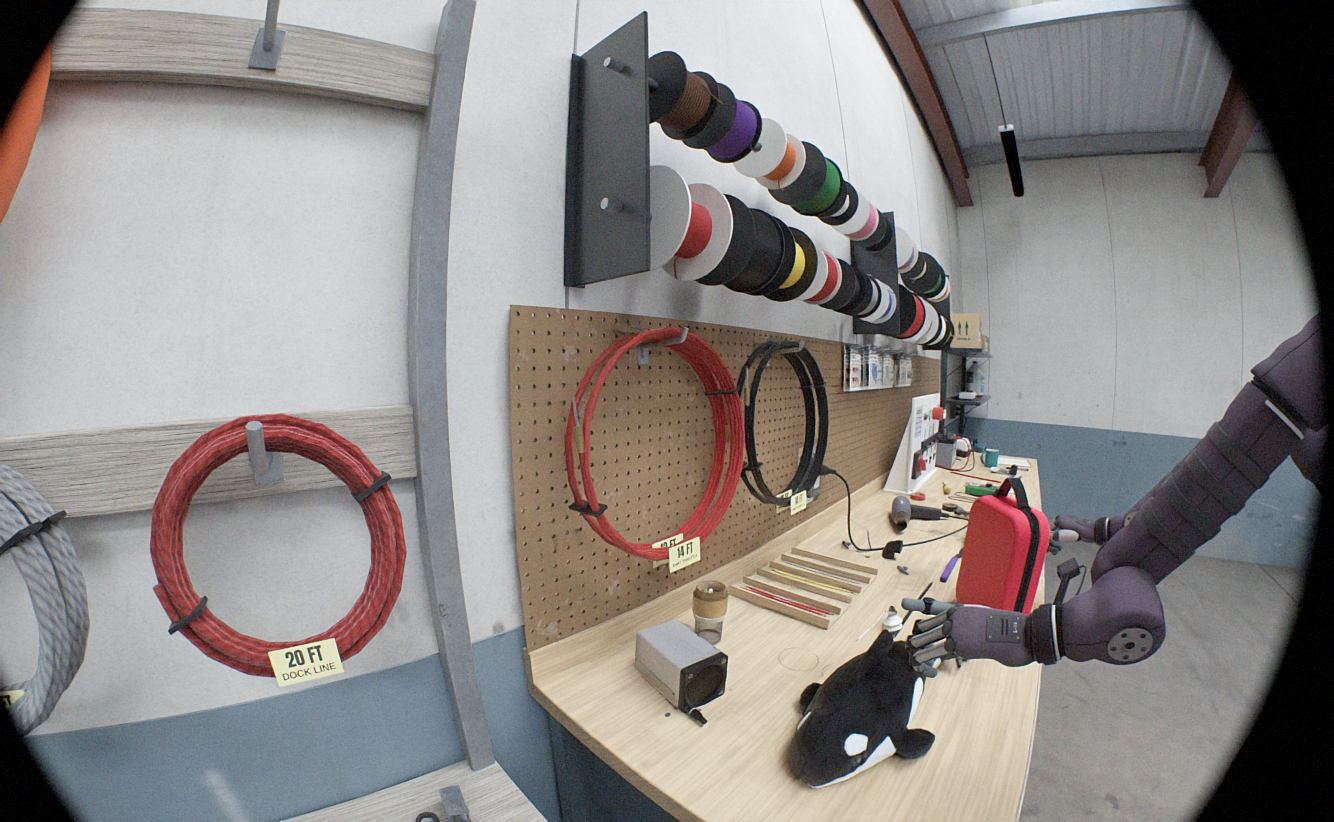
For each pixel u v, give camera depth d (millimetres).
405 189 501
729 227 642
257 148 365
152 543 277
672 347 798
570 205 667
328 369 465
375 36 426
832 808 386
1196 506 216
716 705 607
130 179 268
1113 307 2502
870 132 1657
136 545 307
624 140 578
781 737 523
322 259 445
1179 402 2108
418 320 492
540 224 644
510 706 658
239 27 289
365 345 494
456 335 575
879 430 1703
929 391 2393
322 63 370
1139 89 1553
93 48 178
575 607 718
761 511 1089
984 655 347
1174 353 2116
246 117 346
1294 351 128
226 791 336
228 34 283
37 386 222
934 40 1991
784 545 1179
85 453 253
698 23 848
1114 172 2264
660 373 809
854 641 742
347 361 480
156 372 324
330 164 430
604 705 612
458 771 557
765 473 1084
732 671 692
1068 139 2360
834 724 445
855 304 1110
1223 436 192
